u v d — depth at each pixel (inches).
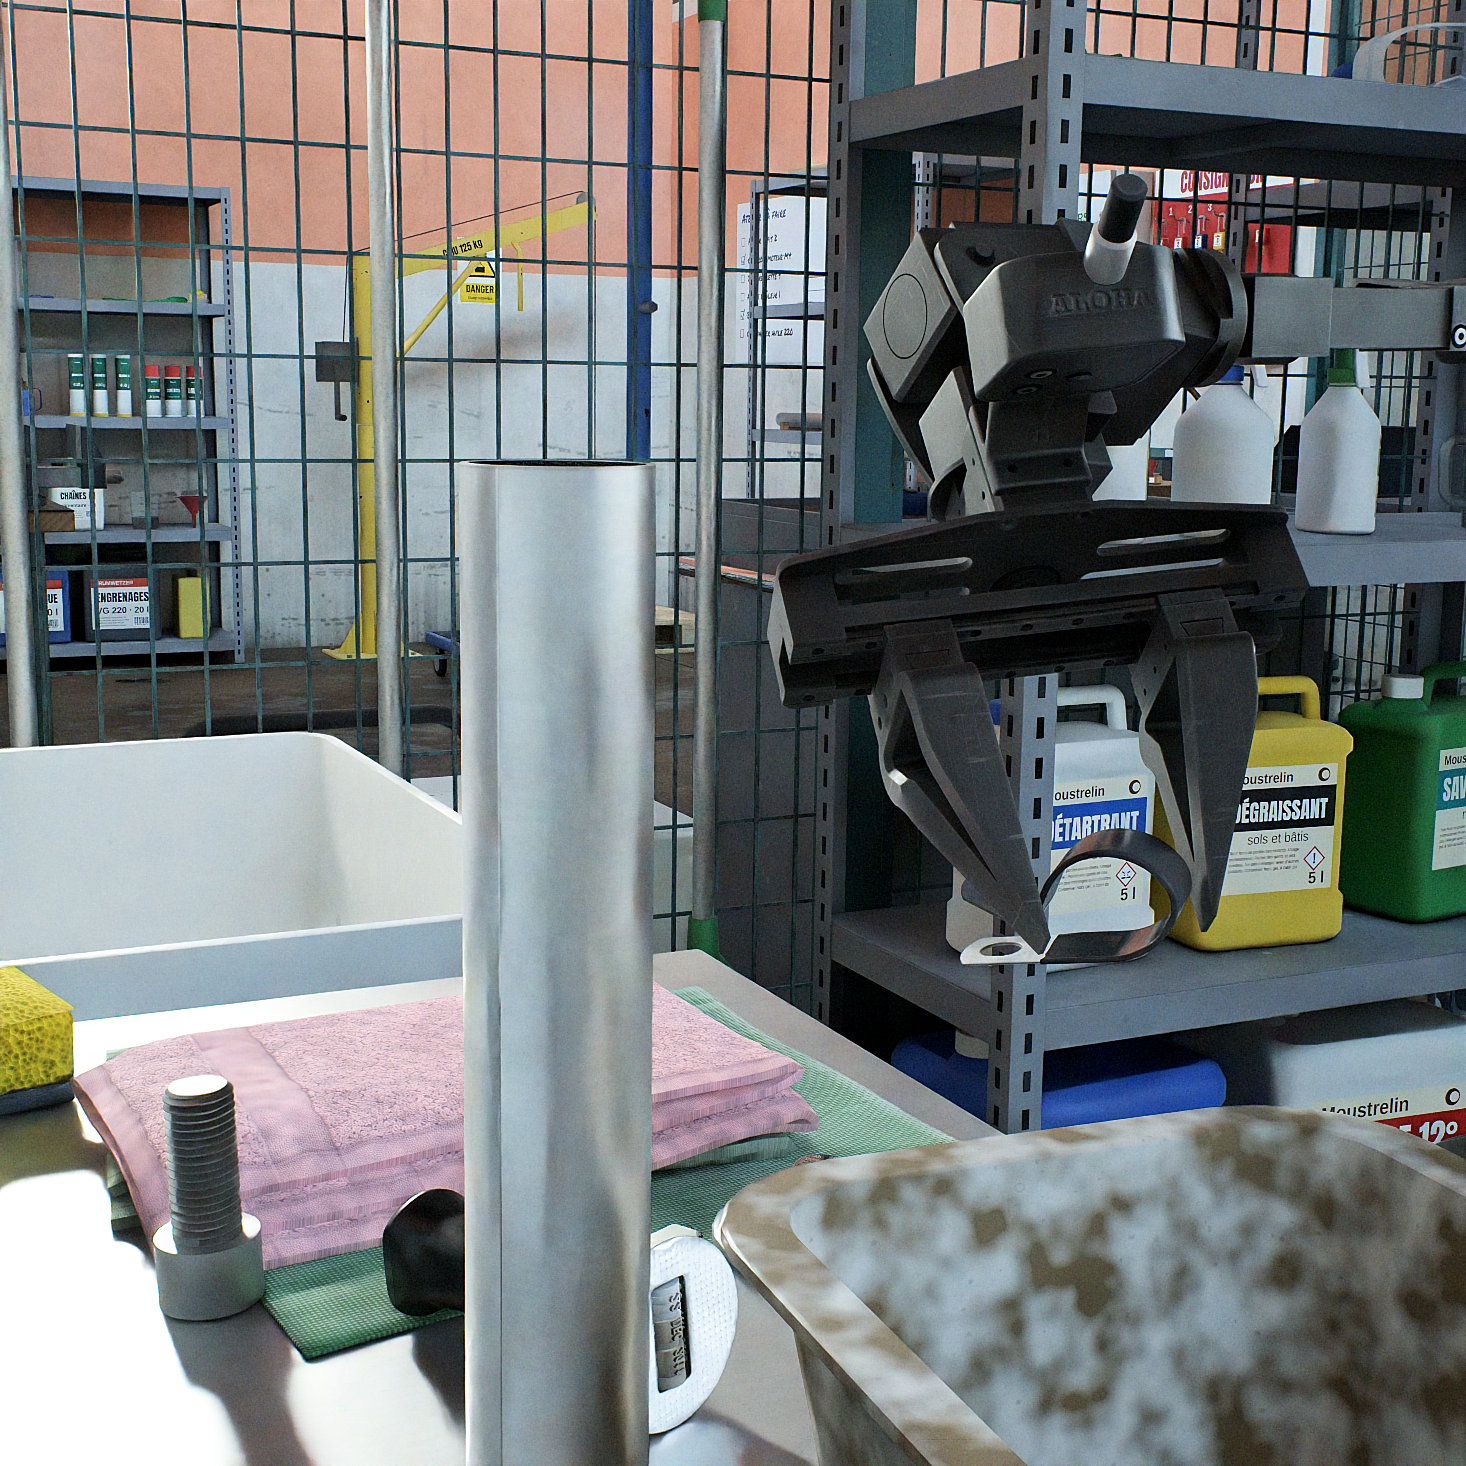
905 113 78.49
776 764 101.48
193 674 307.86
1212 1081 83.40
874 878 91.26
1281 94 74.16
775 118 320.08
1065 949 21.80
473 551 15.82
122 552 315.91
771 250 323.62
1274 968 81.92
